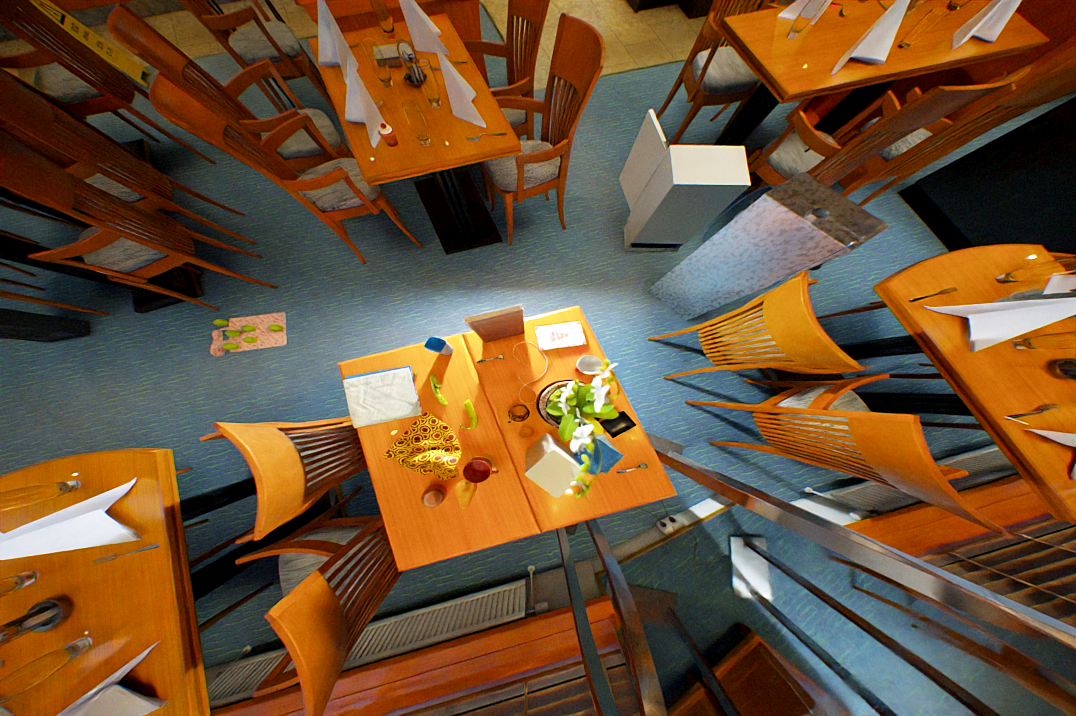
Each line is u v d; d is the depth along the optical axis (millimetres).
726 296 1242
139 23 965
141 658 631
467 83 961
